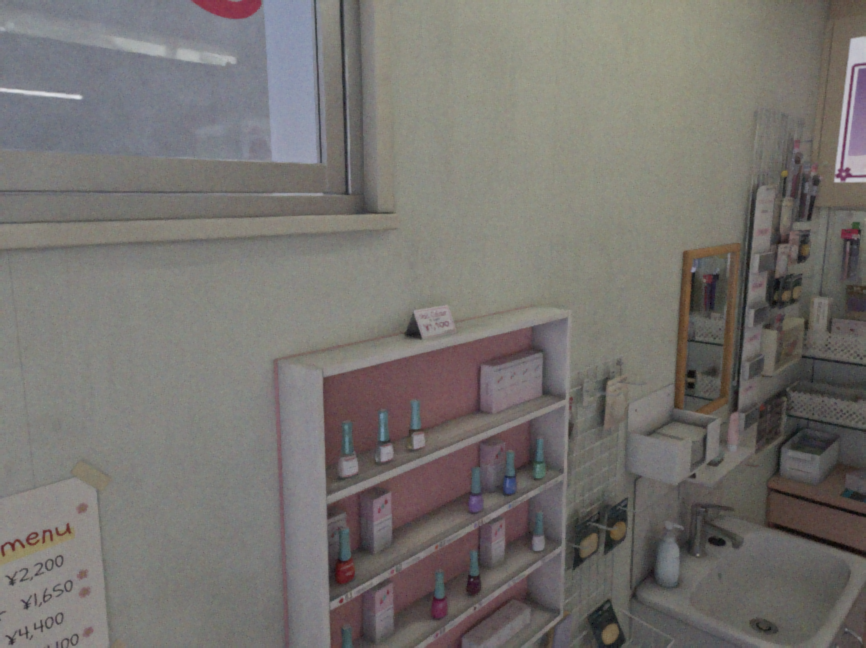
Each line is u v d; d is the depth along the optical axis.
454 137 1.084
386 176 0.972
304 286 0.904
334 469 0.943
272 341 0.878
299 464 0.871
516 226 1.233
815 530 2.482
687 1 1.616
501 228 1.202
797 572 2.022
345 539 0.918
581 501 1.534
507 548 1.302
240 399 0.853
